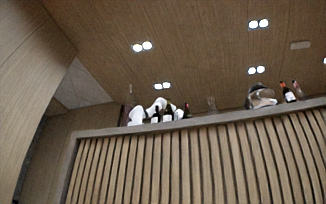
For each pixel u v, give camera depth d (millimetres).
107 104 3680
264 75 2733
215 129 1009
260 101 1037
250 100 1107
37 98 1675
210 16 1971
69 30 2151
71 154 1173
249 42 2234
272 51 2313
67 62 2215
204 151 944
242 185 763
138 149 1081
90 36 2251
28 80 1583
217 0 1786
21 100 1473
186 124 1051
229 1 1779
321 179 620
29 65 1608
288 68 2550
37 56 1723
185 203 794
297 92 3031
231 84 2966
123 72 2827
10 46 1370
